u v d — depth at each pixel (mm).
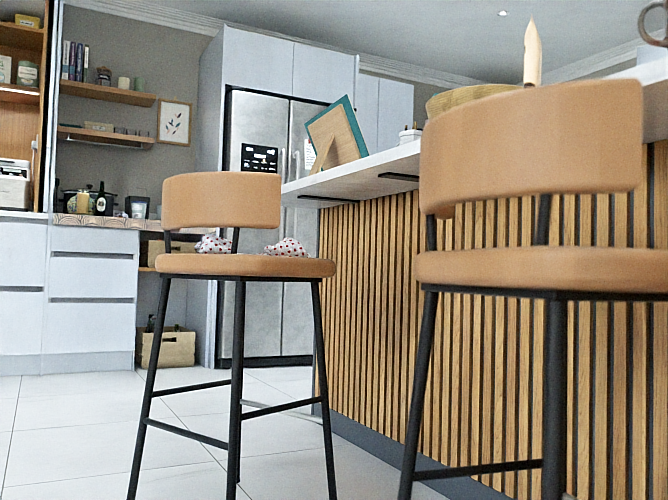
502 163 662
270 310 3667
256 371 3531
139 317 3990
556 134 626
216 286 3594
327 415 1436
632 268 607
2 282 3106
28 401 2577
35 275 3180
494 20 4083
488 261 682
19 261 3146
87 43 3894
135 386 2975
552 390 612
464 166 704
